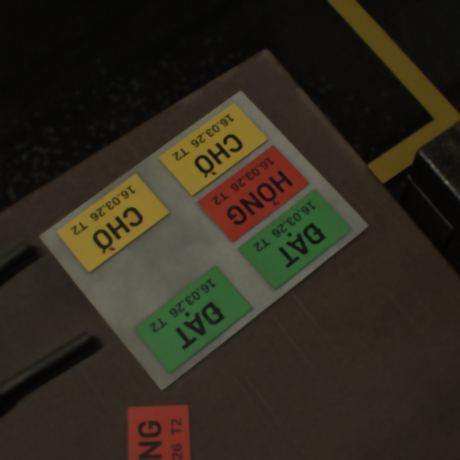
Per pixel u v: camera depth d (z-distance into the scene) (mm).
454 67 1535
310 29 1564
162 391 466
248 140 516
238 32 1562
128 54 1547
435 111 1502
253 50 1548
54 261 493
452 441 455
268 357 472
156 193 505
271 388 466
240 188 505
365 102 1510
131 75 1531
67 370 470
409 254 493
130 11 1580
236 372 469
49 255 494
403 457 453
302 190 505
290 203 502
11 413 462
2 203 1445
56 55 1547
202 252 492
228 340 476
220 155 512
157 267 489
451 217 523
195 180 507
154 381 466
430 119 1498
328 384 467
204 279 485
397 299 484
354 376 468
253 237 494
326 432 458
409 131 1489
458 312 481
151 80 1527
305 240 493
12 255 483
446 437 456
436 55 1544
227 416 461
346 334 477
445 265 491
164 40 1557
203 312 478
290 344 475
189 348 471
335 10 1579
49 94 1519
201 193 505
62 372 470
